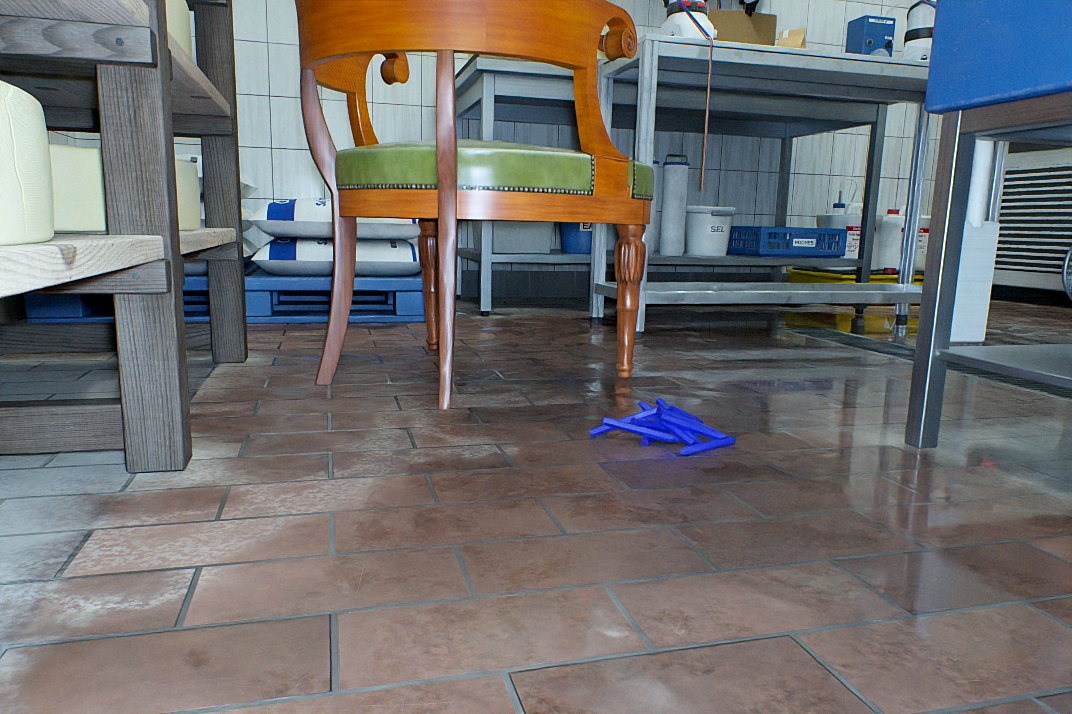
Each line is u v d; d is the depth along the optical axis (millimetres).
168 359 948
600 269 2560
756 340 2274
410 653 579
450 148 1259
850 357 2007
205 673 547
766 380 1670
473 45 1219
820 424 1300
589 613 645
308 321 2402
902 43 3708
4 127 525
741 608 660
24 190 552
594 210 1417
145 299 929
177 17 1193
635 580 708
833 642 609
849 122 3122
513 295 3426
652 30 3372
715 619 641
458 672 556
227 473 975
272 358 1782
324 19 1283
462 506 882
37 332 1605
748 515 876
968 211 1232
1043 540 826
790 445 1167
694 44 2139
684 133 3499
